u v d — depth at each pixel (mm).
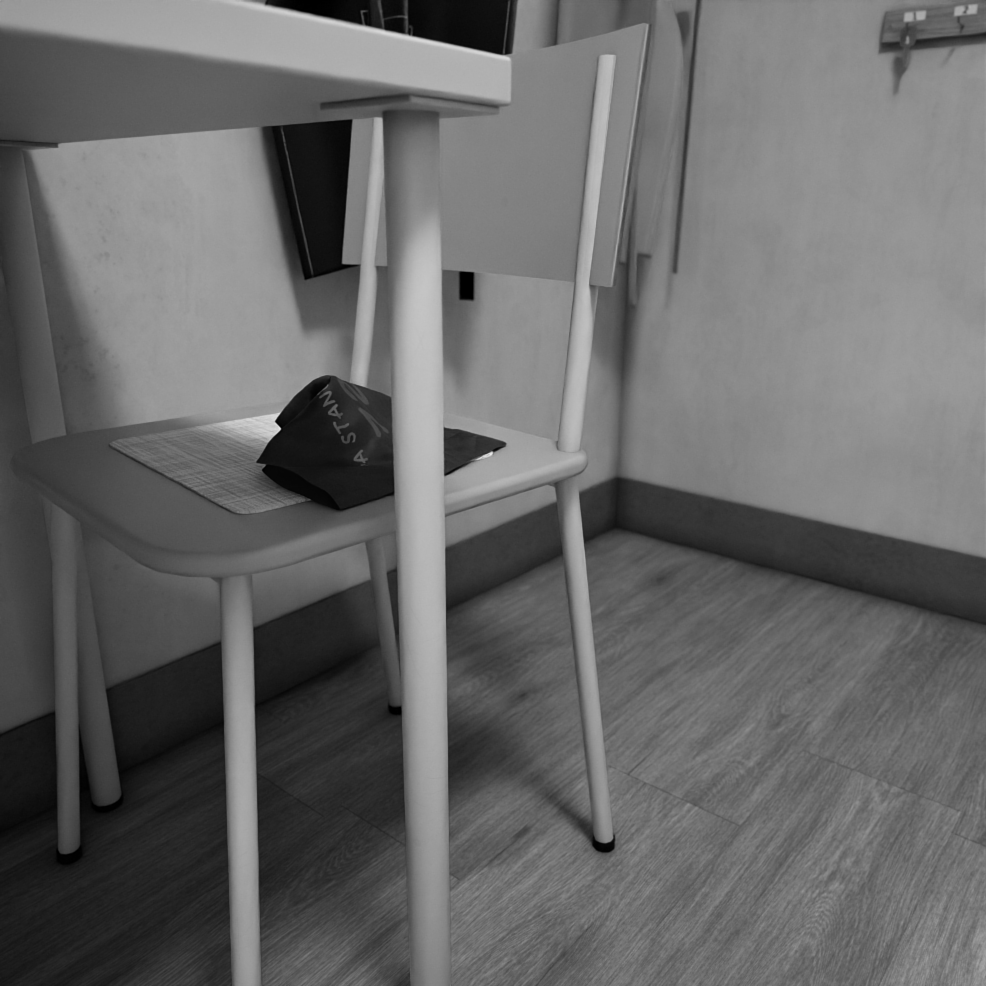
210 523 596
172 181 970
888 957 812
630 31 695
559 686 1268
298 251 1066
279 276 1104
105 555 999
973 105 1304
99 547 991
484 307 1423
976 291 1360
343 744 1127
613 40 715
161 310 991
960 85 1308
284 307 1120
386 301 1254
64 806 899
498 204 848
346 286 1192
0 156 778
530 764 1090
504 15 1122
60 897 875
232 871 610
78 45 306
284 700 1227
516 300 1484
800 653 1367
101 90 425
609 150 720
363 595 1333
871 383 1494
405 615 560
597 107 722
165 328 999
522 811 1005
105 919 849
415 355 504
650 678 1291
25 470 721
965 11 1272
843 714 1203
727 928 843
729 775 1071
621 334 1769
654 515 1831
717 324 1646
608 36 720
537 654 1358
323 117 547
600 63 716
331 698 1233
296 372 1156
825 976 791
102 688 963
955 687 1273
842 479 1565
